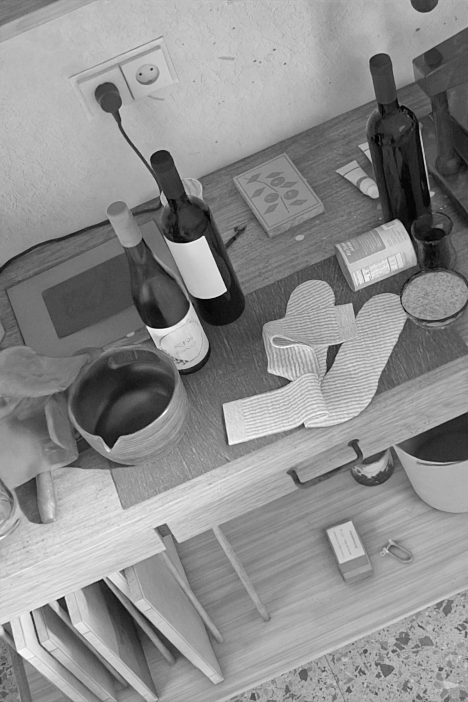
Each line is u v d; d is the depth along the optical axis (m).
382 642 2.244
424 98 1.909
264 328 1.671
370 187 1.778
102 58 1.712
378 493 2.254
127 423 1.631
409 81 1.952
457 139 1.777
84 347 1.680
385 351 1.597
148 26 1.700
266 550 2.240
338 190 1.826
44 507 1.559
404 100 1.918
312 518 2.258
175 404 1.513
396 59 1.907
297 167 1.884
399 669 2.202
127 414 1.639
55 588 1.645
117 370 1.616
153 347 1.571
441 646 2.209
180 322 1.576
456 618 2.236
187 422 1.577
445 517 2.185
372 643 2.248
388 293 1.661
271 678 2.089
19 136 1.761
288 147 1.920
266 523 2.277
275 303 1.711
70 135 1.792
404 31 1.871
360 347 1.612
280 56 1.822
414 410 1.631
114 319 1.777
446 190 1.737
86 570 1.639
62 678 1.924
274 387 1.614
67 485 1.603
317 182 1.850
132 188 1.912
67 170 1.839
